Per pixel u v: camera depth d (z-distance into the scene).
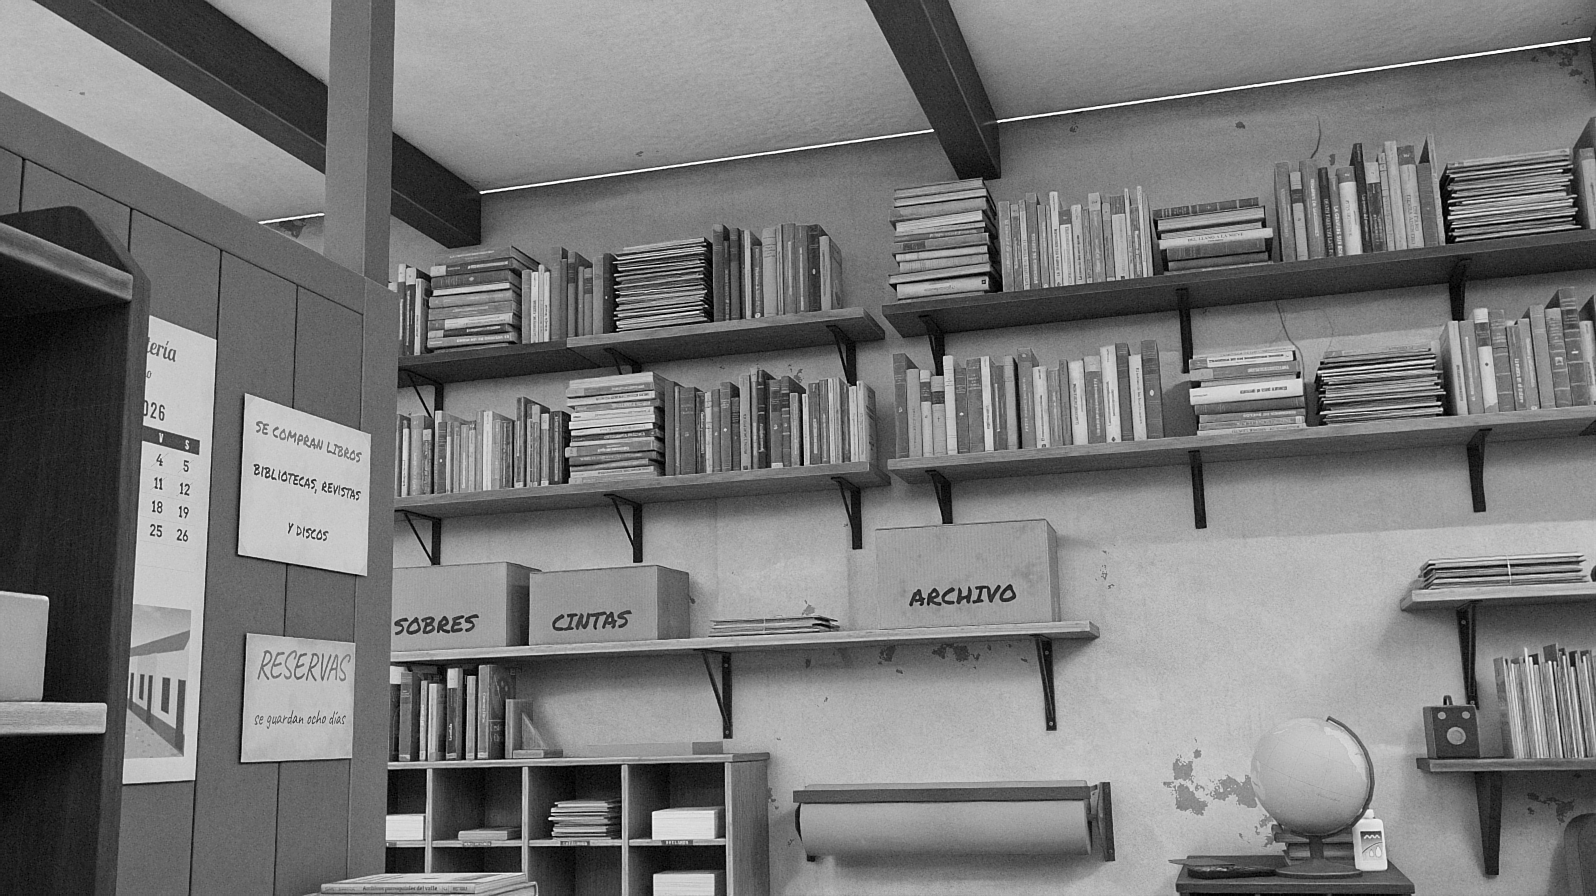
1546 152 3.223
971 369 3.503
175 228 1.559
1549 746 3.002
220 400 1.604
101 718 1.042
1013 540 3.375
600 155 3.964
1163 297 3.473
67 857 1.036
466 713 3.736
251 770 1.606
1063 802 3.289
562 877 3.699
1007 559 3.371
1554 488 3.295
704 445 3.668
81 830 1.036
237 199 4.216
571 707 3.862
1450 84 3.507
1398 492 3.384
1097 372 3.421
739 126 3.799
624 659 3.843
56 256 1.035
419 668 4.005
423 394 4.147
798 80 3.541
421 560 4.059
